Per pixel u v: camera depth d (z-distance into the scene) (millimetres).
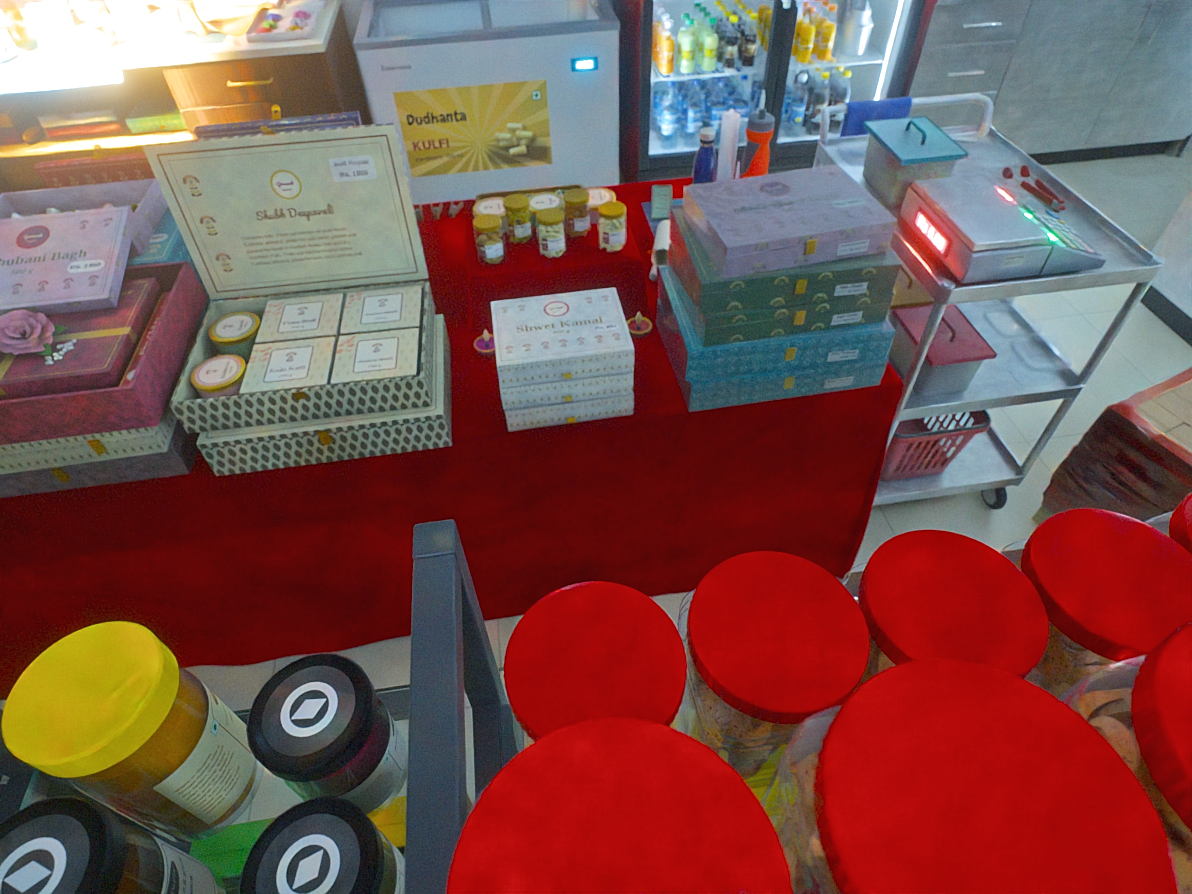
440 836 304
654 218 1990
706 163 1959
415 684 352
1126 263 1556
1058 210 1706
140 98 3224
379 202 1402
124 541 1476
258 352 1371
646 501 1654
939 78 3175
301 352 1367
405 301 1474
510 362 1310
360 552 1611
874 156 1787
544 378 1350
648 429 1478
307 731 421
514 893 221
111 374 1255
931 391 1800
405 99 2829
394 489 1486
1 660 1664
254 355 1365
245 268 1453
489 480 1512
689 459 1569
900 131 1733
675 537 1781
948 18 2990
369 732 432
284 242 1429
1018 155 1899
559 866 226
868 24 2965
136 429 1269
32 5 2799
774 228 1271
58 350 1294
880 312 1389
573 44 2778
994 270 1480
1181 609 434
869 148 1968
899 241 1613
